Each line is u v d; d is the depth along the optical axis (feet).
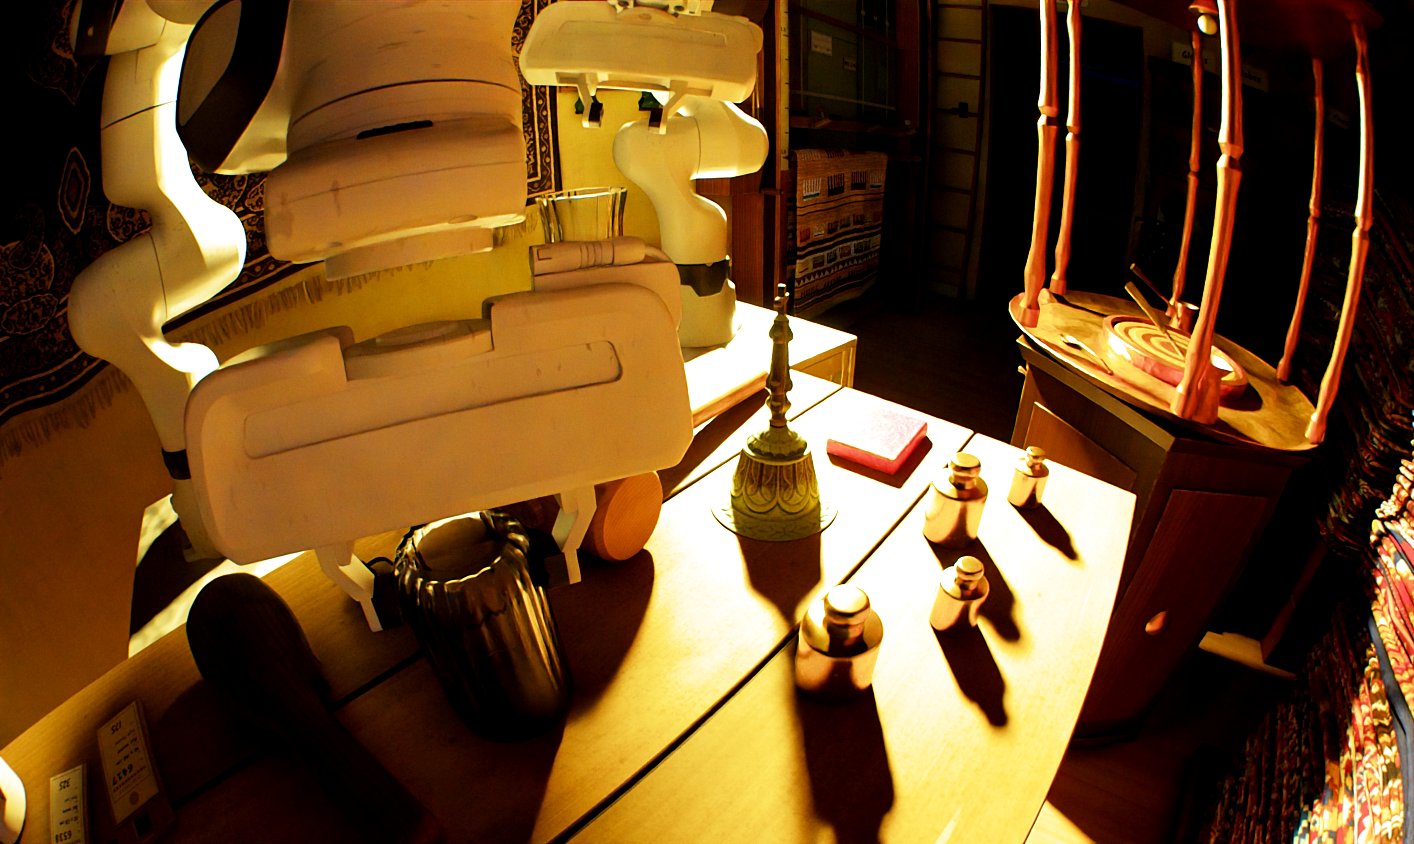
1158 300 5.018
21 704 1.627
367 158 0.313
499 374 0.636
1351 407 2.604
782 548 1.215
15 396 1.594
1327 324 3.108
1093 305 3.426
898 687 0.897
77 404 2.247
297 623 0.815
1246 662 3.582
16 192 1.107
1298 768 1.458
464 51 0.434
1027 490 1.271
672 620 1.046
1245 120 6.173
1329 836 0.849
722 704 0.896
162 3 0.432
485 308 0.695
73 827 0.330
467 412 0.623
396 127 0.372
